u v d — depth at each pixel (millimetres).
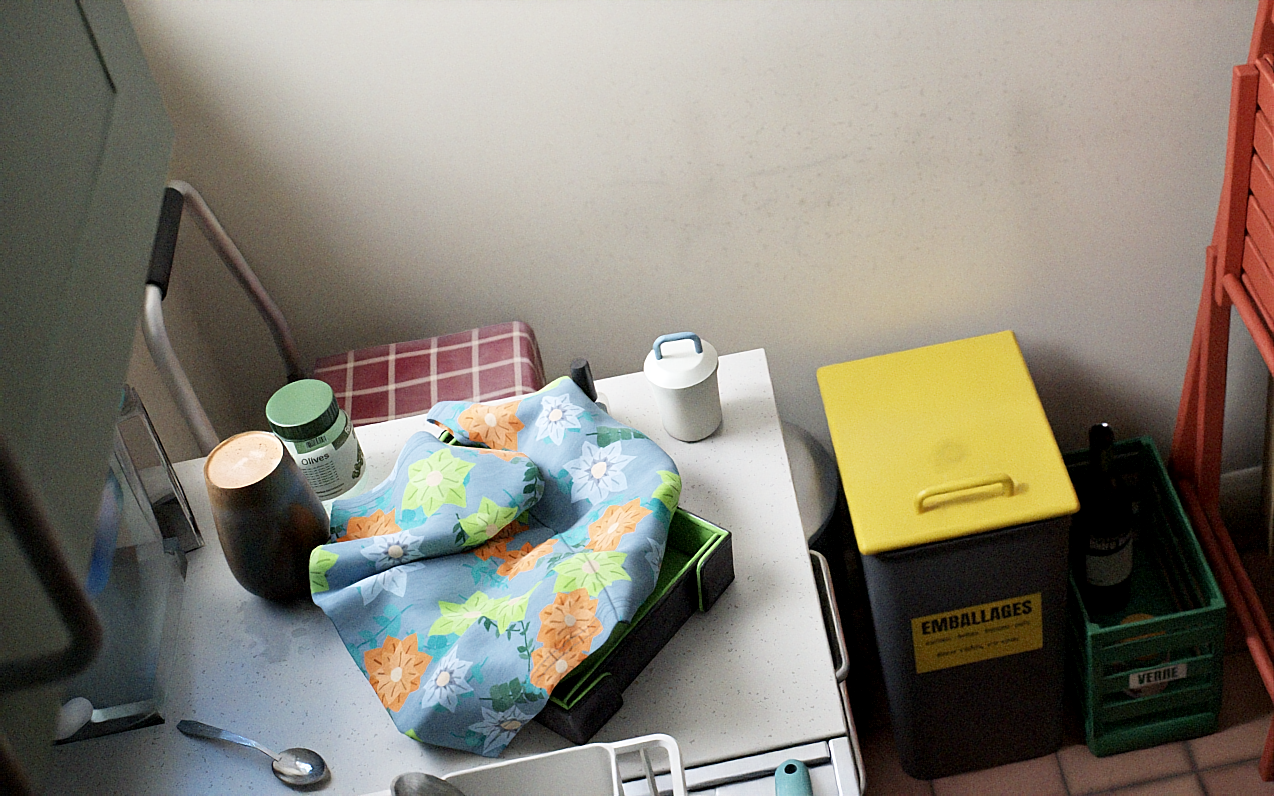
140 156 786
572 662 1195
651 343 2133
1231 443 2408
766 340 2160
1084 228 2139
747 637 1289
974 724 2175
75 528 630
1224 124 2080
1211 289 2119
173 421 1843
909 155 2030
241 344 2033
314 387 1407
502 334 1955
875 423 2073
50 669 540
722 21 1885
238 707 1289
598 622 1203
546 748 1234
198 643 1340
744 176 2010
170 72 1813
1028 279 2172
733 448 1438
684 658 1281
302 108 1863
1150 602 2368
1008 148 2048
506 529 1356
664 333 2127
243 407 2088
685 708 1247
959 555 1971
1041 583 2027
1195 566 2196
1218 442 2280
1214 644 2134
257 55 1818
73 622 528
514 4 1832
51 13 706
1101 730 2199
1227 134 2089
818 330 2165
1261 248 1997
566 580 1225
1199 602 2210
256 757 1254
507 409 1400
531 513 1369
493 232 1998
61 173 683
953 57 1961
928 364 2140
